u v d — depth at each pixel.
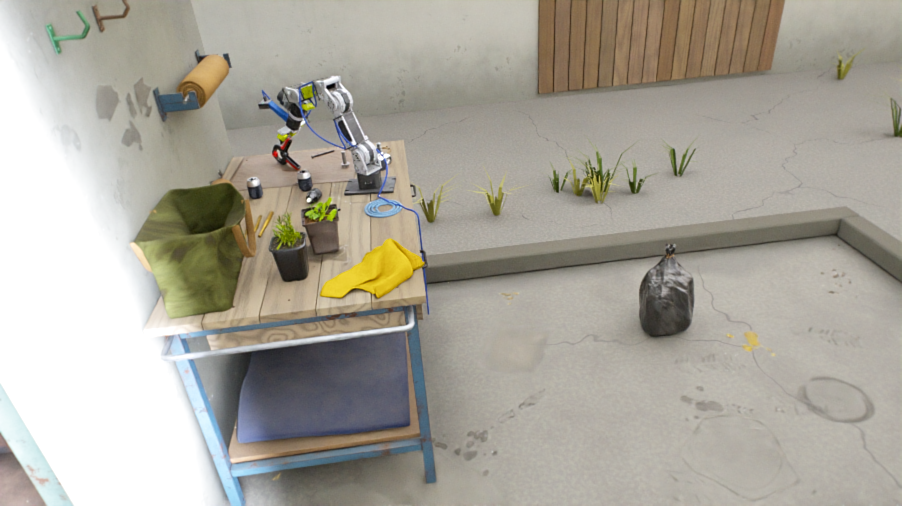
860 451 2.077
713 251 3.210
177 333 1.601
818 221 3.208
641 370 2.478
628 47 5.505
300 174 2.225
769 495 1.954
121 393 1.553
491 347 2.662
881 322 2.639
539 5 5.239
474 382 2.481
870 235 3.038
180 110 1.914
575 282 3.047
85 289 1.392
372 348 2.339
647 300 2.575
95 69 1.522
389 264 1.711
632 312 2.809
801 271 3.002
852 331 2.600
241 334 1.718
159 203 1.754
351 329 1.755
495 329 2.767
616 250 3.147
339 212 2.096
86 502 1.732
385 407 2.029
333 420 2.001
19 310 1.400
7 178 1.245
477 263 3.086
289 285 1.720
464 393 2.431
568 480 2.049
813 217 3.227
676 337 2.639
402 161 2.455
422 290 1.655
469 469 2.114
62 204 1.304
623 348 2.600
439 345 2.696
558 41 5.404
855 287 2.863
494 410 2.342
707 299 2.857
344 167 2.429
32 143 1.224
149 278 1.686
